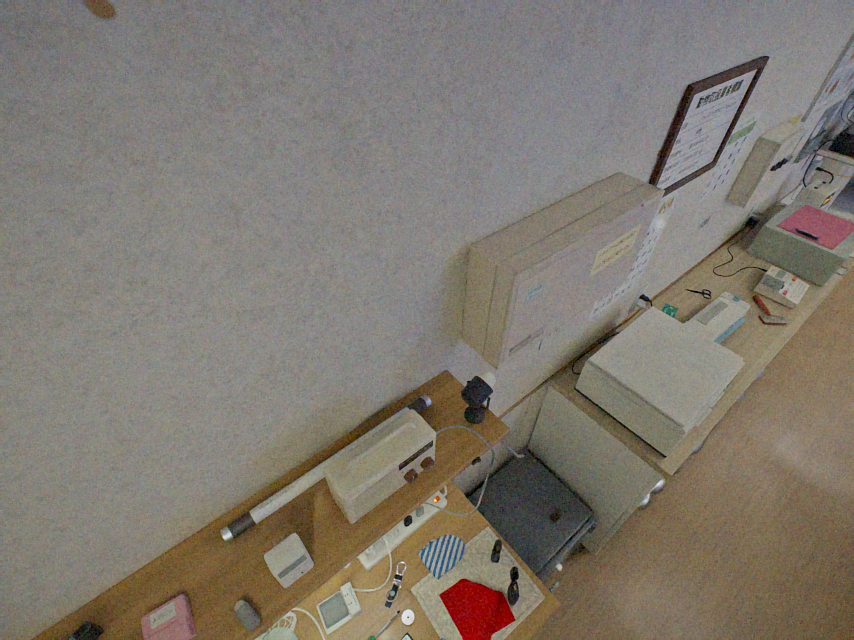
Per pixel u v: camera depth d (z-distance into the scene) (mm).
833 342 2875
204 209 451
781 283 1889
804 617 1784
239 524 728
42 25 308
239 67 400
